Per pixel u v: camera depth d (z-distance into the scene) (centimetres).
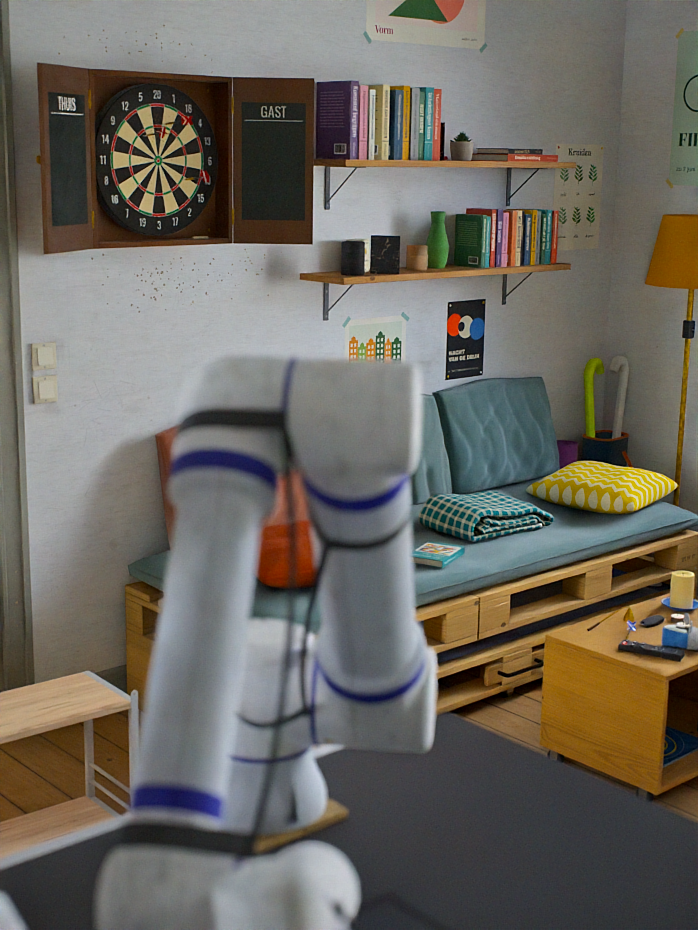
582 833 209.6
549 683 394.9
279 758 204.3
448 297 512.2
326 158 452.9
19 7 379.1
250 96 421.4
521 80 517.3
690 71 532.0
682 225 502.9
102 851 202.1
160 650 147.7
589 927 184.0
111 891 135.2
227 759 144.5
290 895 121.3
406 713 198.8
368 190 476.3
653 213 554.2
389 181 482.0
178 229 421.0
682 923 185.3
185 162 418.3
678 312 551.7
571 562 459.6
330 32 452.7
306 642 183.8
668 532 491.5
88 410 417.2
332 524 168.4
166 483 429.4
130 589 431.6
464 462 507.4
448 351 517.3
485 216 490.4
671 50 537.3
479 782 226.1
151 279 423.7
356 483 161.4
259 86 420.7
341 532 168.8
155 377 431.3
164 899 134.4
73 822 360.6
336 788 223.2
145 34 406.8
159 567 423.0
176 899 134.3
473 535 447.0
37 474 409.4
